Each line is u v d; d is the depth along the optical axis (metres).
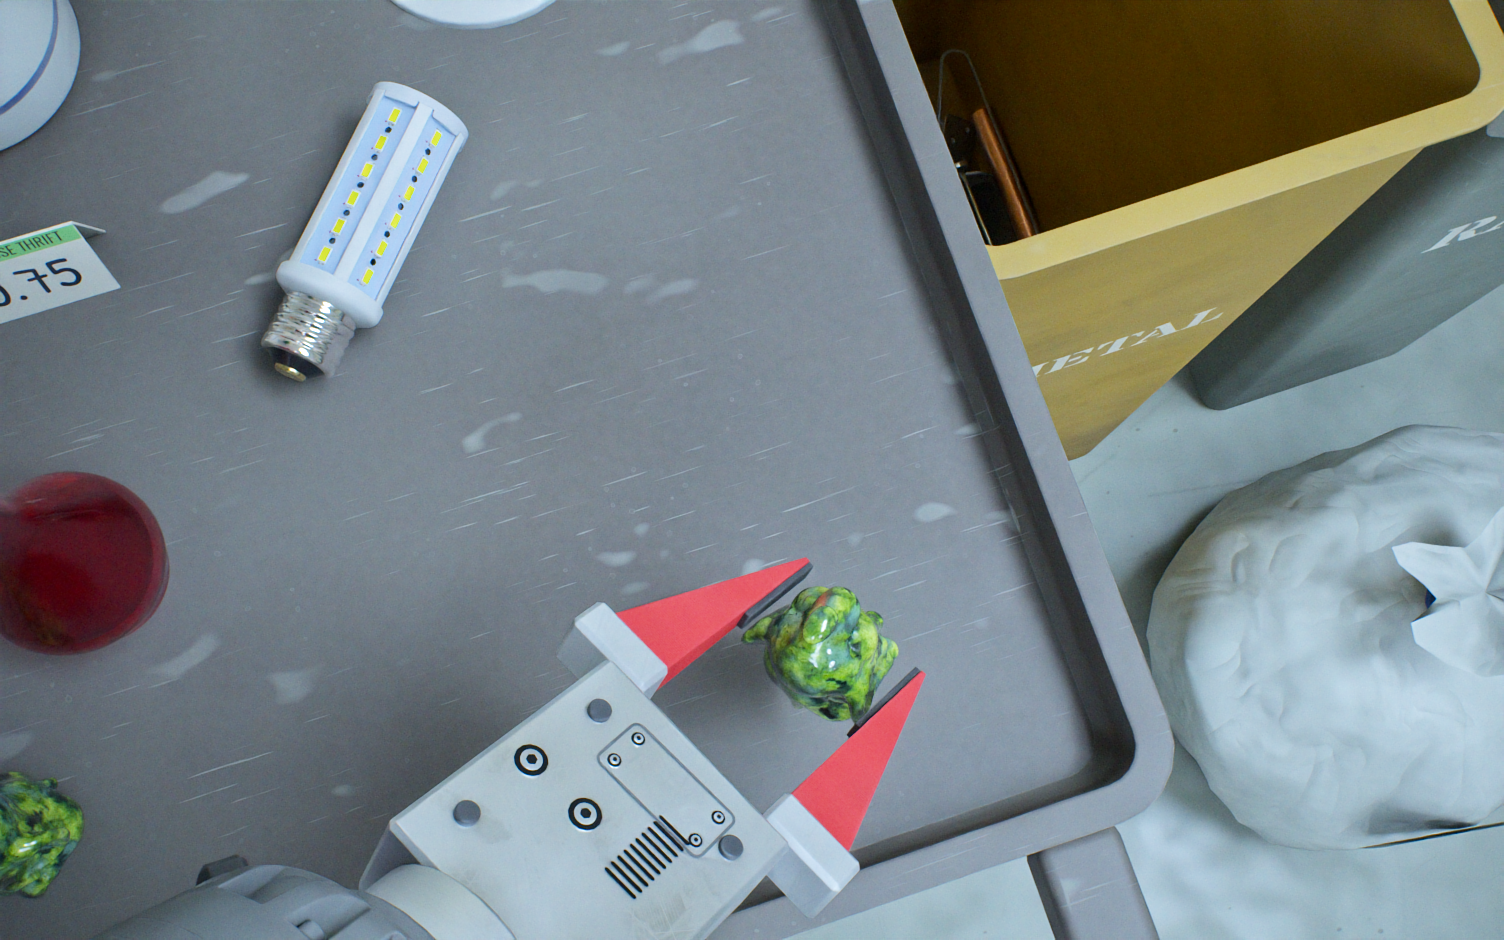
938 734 0.532
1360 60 0.834
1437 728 1.104
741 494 0.552
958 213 0.545
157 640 0.543
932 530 0.548
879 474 0.553
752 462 0.555
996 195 1.440
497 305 0.569
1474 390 1.469
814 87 0.587
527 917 0.352
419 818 0.356
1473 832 1.379
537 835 0.365
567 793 0.375
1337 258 1.075
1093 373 1.073
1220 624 1.159
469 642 0.541
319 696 0.538
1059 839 0.497
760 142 0.582
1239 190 0.725
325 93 0.588
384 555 0.548
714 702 0.536
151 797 0.531
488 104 0.586
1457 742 1.105
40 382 0.564
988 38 1.399
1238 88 0.973
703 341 0.565
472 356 0.564
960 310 0.556
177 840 0.528
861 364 0.562
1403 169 0.945
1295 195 0.790
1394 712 1.102
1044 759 0.530
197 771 0.533
